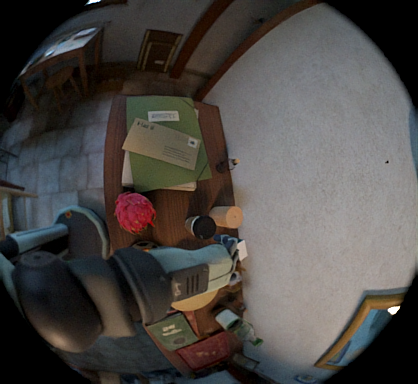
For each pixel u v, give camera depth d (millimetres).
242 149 486
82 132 881
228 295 468
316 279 248
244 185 498
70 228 622
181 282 94
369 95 87
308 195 289
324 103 203
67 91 711
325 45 109
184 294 95
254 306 456
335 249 216
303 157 291
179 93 1424
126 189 352
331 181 232
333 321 145
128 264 72
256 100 388
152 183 352
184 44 897
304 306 257
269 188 401
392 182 88
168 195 411
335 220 224
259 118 395
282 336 289
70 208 644
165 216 399
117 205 305
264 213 425
